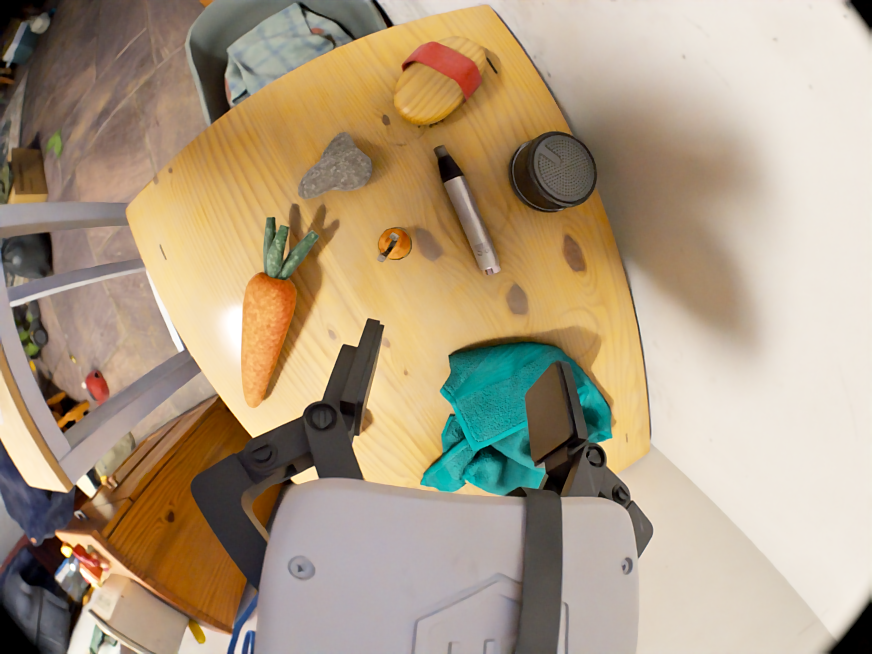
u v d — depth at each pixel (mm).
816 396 101
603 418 360
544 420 116
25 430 89
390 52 241
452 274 316
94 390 827
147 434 996
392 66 247
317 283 304
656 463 424
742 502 207
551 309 339
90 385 808
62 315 763
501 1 226
